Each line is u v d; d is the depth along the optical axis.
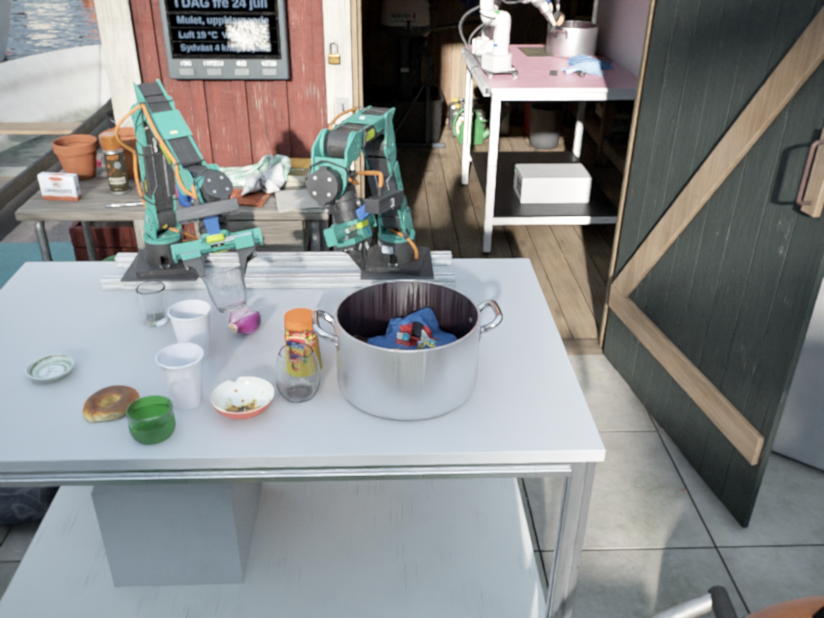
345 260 2.072
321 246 2.995
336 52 2.709
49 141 7.467
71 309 1.852
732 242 2.346
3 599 1.906
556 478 2.663
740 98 2.244
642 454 2.780
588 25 4.569
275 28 2.637
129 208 2.501
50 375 1.592
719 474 2.533
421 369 1.419
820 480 2.668
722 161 2.325
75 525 2.126
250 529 2.070
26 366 1.593
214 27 2.628
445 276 1.961
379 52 6.256
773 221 2.151
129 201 2.555
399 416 1.469
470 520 2.159
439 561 2.028
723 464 2.505
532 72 4.124
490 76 3.961
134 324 1.793
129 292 1.931
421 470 1.442
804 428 2.673
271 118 2.844
